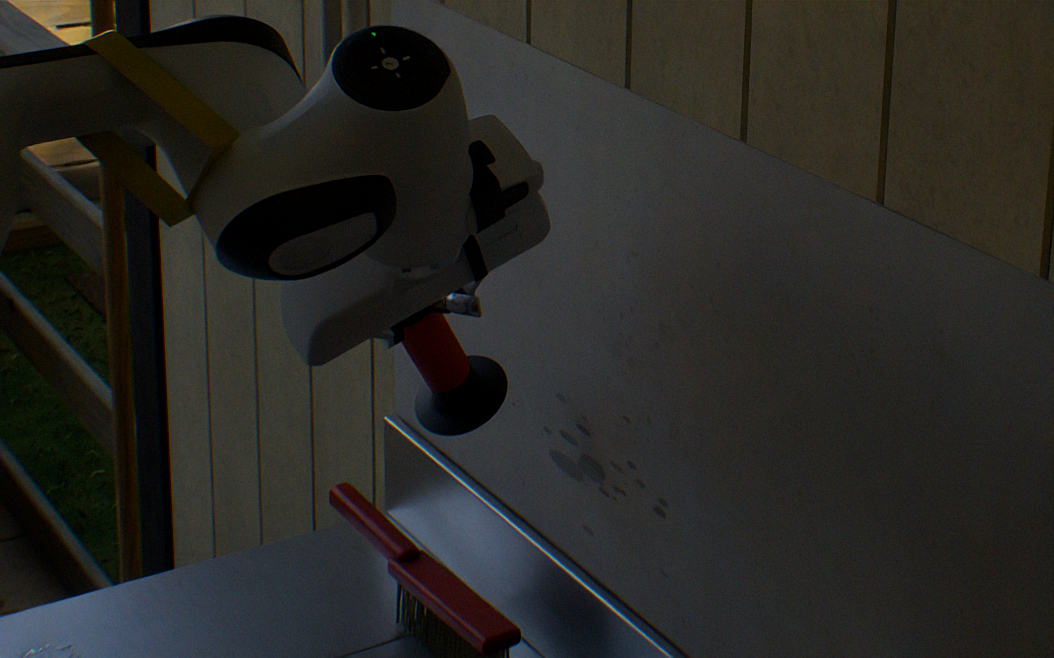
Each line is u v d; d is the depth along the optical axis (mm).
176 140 1219
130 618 1686
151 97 1184
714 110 1369
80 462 3989
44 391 4298
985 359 1166
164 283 2374
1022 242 1131
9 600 3370
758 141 1331
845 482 1296
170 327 2378
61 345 3255
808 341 1309
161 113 1228
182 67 1222
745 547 1405
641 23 1430
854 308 1263
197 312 2292
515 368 1655
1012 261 1140
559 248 1566
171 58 1221
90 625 1673
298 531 2123
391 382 1873
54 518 3442
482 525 1717
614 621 1549
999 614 1187
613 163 1481
